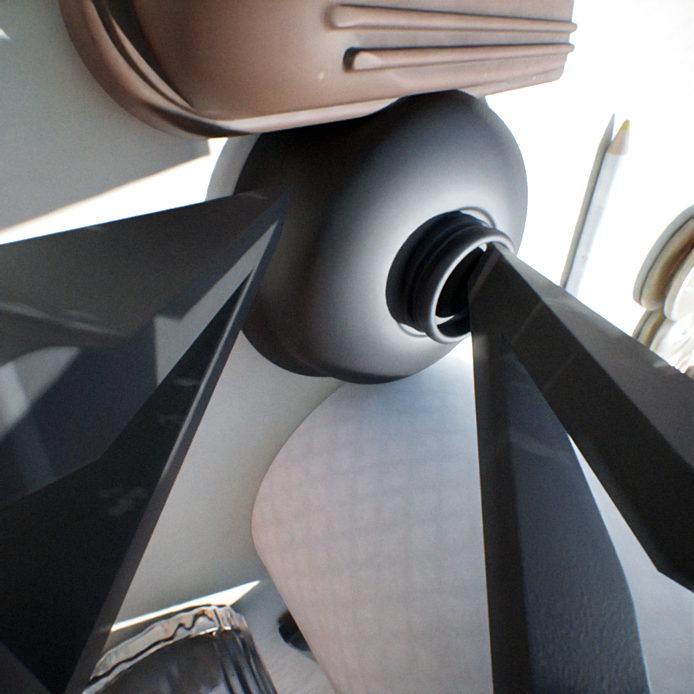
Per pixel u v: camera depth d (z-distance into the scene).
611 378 0.053
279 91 0.065
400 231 0.103
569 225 0.201
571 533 0.066
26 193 0.083
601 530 0.068
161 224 0.055
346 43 0.063
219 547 0.172
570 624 0.061
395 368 0.131
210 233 0.057
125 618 0.161
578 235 0.210
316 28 0.060
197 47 0.061
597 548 0.066
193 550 0.164
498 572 0.067
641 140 0.199
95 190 0.089
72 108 0.081
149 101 0.071
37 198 0.085
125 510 0.056
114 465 0.058
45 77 0.077
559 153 0.170
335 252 0.100
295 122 0.087
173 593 0.170
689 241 0.274
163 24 0.061
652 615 0.102
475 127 0.105
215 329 0.068
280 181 0.104
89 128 0.084
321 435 0.156
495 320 0.080
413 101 0.101
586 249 0.208
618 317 0.295
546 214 0.186
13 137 0.078
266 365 0.139
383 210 0.099
